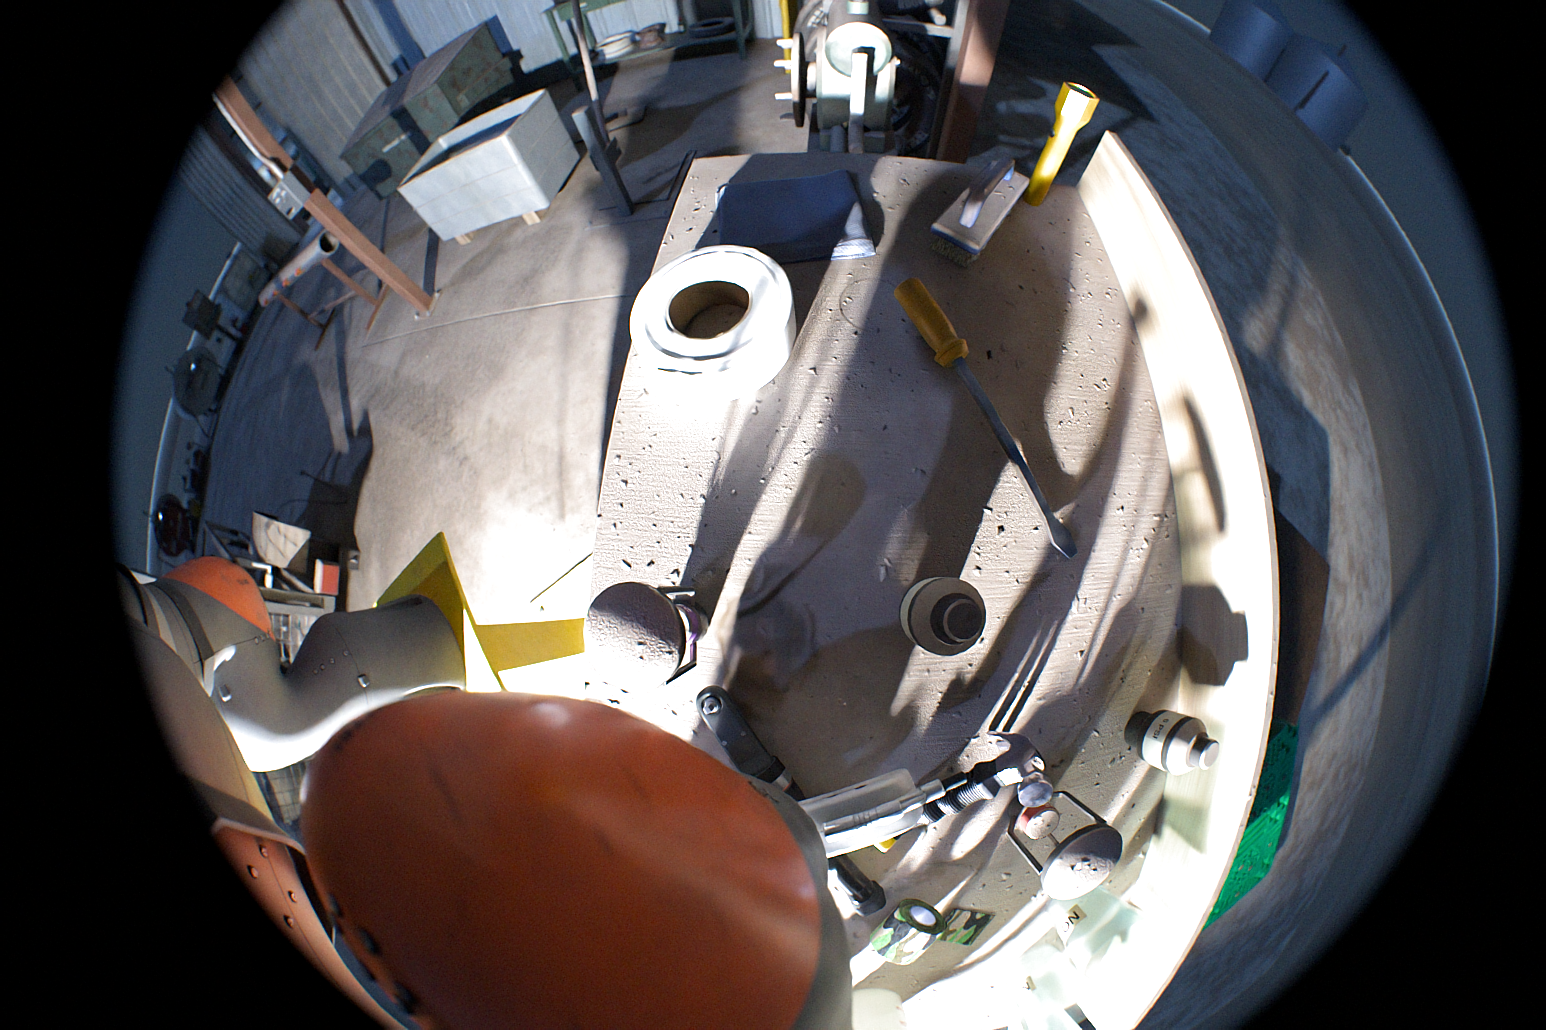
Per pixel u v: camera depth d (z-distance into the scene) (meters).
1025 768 0.218
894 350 0.394
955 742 0.293
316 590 0.719
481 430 1.370
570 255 1.614
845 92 0.584
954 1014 0.172
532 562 1.223
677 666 0.215
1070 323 0.404
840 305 0.411
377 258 1.143
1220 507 0.276
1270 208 1.972
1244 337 1.461
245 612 0.120
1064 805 0.265
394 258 1.818
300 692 0.168
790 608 0.330
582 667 1.114
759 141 1.814
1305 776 0.730
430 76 1.264
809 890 0.065
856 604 0.330
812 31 1.295
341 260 1.999
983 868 0.251
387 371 1.504
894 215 0.450
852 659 0.317
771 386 0.386
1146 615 0.314
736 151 1.790
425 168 1.303
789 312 0.347
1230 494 0.263
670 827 0.053
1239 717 0.196
